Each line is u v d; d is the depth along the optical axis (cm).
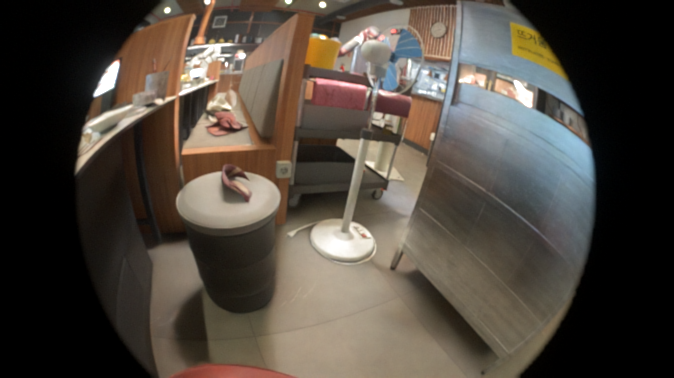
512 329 45.8
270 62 119.8
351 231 124.8
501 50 44.9
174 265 82.6
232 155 99.3
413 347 69.9
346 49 164.3
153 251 84.1
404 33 72.6
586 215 24.7
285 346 65.4
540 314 36.0
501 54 45.7
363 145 100.1
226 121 122.2
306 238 123.5
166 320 56.1
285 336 69.4
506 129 53.3
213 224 51.7
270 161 109.7
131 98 58.1
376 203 172.2
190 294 72.8
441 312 87.0
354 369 60.4
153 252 83.5
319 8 412.5
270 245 71.0
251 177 75.3
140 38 42.3
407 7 289.8
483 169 64.1
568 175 32.5
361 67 511.1
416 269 113.4
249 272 65.3
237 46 447.4
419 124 346.4
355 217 150.5
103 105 44.1
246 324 69.8
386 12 354.9
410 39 72.0
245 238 58.7
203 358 49.4
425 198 90.2
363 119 139.8
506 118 54.2
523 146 48.0
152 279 69.8
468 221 71.0
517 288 49.0
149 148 75.8
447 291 78.1
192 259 90.1
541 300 37.8
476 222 67.8
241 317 72.0
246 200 61.2
